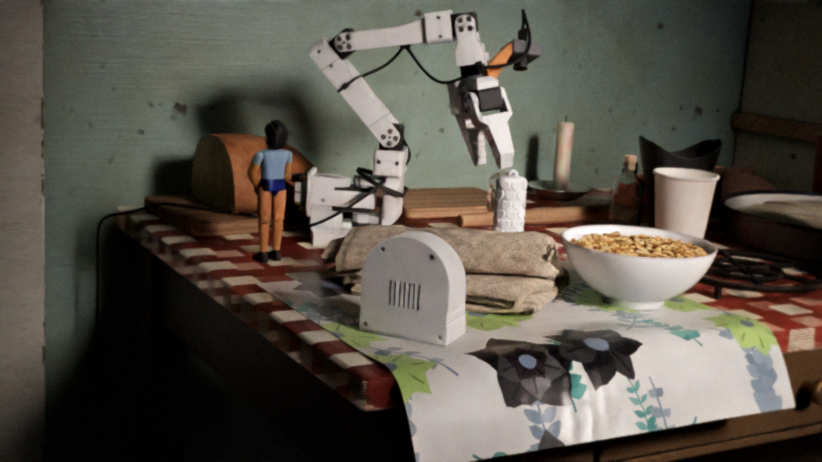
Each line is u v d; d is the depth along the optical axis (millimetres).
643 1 1824
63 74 1410
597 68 1807
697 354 1008
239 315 1106
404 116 1656
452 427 872
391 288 961
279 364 1097
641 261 1047
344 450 980
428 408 869
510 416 899
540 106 1769
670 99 1893
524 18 1312
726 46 1929
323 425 1015
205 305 1277
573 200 1699
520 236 1071
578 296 1141
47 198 1432
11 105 1375
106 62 1433
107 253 1484
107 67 1435
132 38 1442
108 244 1482
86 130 1438
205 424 1603
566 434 918
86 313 1487
